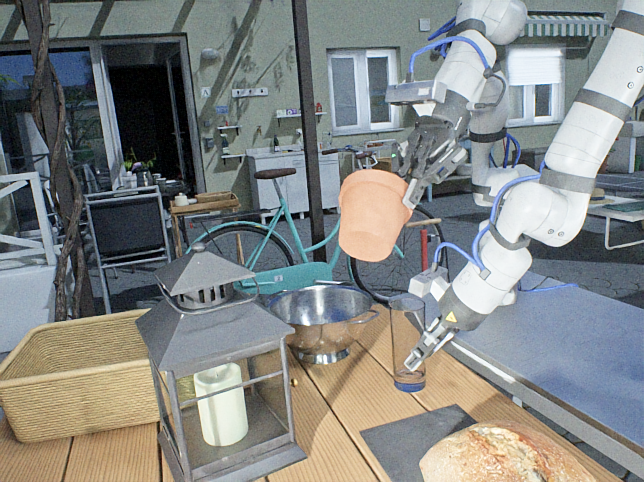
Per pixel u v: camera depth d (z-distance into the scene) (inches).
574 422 30.65
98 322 39.26
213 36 235.93
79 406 30.97
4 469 28.61
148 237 123.56
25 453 30.07
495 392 32.93
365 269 160.07
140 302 145.66
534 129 307.64
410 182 27.19
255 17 240.38
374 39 262.22
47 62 109.64
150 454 29.32
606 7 307.46
